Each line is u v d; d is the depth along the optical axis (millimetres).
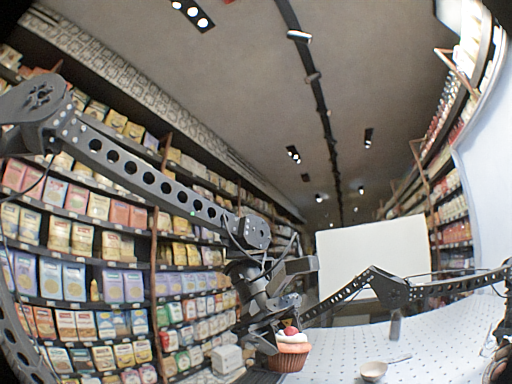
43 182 593
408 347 400
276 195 3865
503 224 303
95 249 1085
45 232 734
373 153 2561
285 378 436
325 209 5776
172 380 1001
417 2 370
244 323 237
